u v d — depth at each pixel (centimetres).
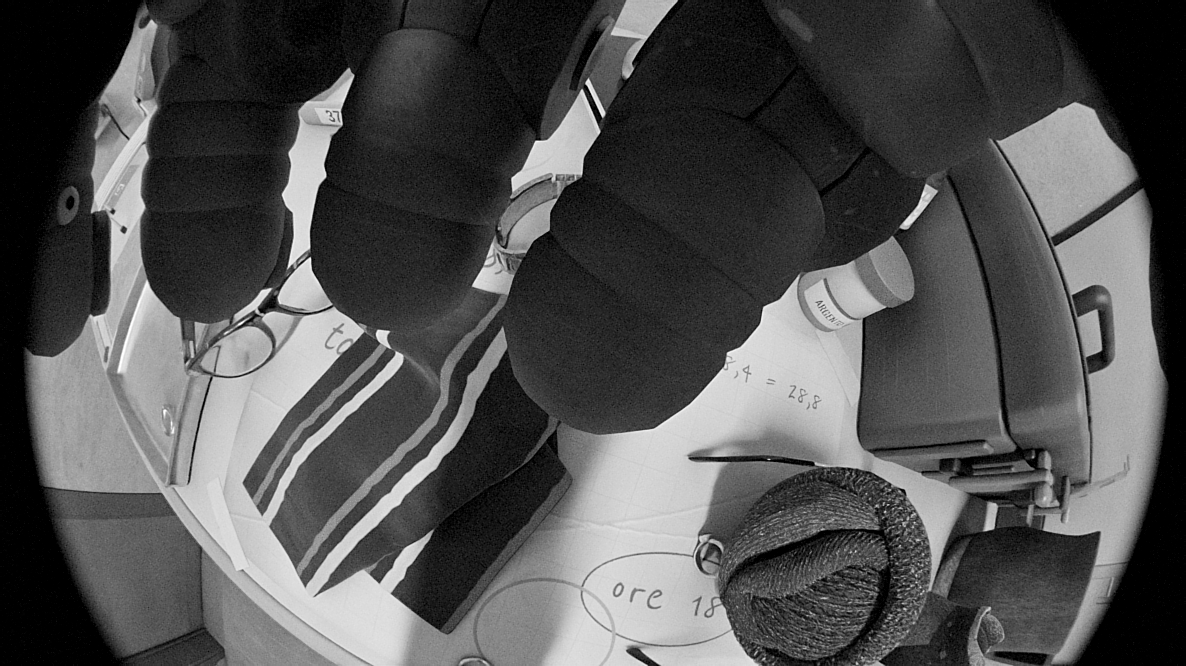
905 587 6.1
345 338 14.8
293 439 12.4
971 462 11.4
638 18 26.7
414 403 13.9
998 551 10.4
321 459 12.1
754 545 11.0
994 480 8.4
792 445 17.0
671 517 15.0
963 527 17.6
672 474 15.6
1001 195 8.1
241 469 11.5
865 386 18.3
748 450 16.5
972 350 10.2
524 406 13.6
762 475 16.3
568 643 12.5
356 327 15.1
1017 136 11.7
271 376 13.4
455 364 12.6
